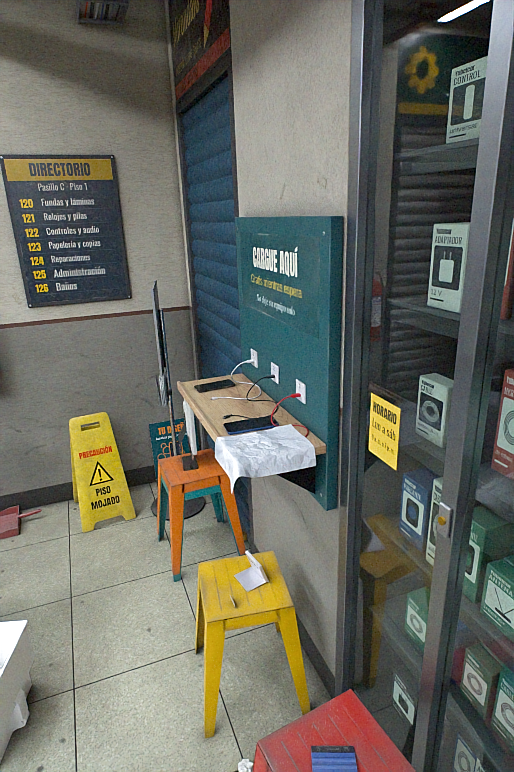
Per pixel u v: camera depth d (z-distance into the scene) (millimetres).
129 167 2573
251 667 1869
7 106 2306
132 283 2761
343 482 1392
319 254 1233
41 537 2682
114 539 2644
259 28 1445
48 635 2046
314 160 1264
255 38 1482
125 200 2615
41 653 1962
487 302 826
